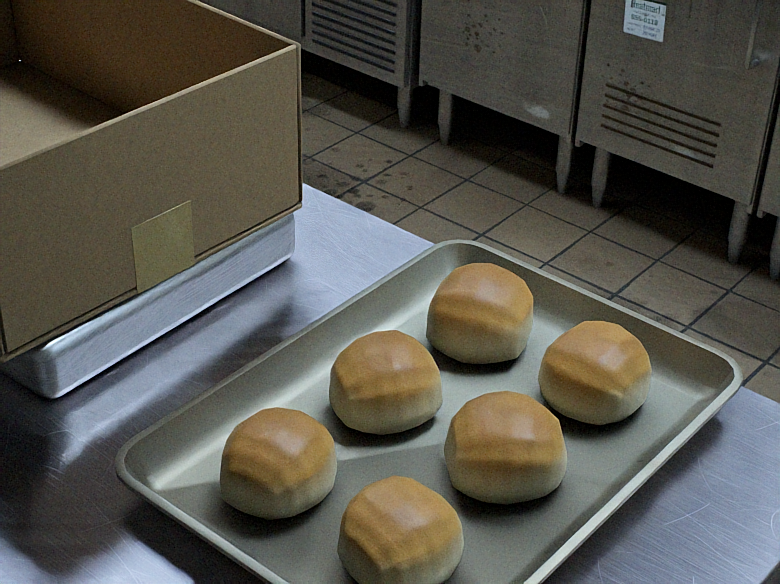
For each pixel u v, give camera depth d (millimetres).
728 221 2830
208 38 937
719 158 2549
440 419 835
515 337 863
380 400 798
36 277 787
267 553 737
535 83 2759
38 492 774
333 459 767
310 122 3147
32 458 797
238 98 855
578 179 2959
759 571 737
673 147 2606
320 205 1044
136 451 773
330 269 971
